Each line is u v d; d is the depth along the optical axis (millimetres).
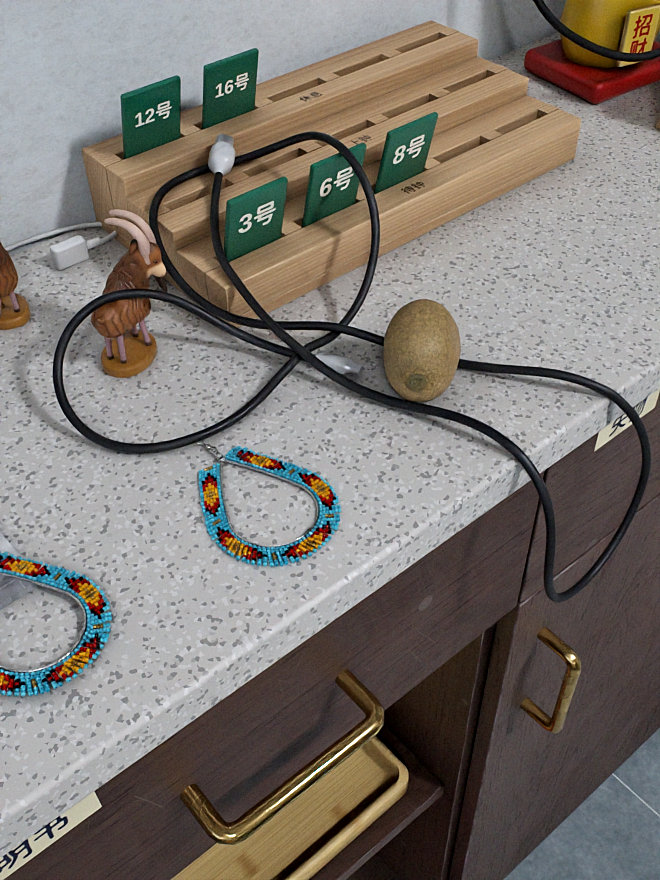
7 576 414
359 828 789
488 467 463
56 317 554
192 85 628
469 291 565
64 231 617
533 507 541
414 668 556
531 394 500
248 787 495
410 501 448
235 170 588
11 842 356
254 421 489
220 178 566
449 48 682
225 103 599
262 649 400
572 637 733
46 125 577
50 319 553
